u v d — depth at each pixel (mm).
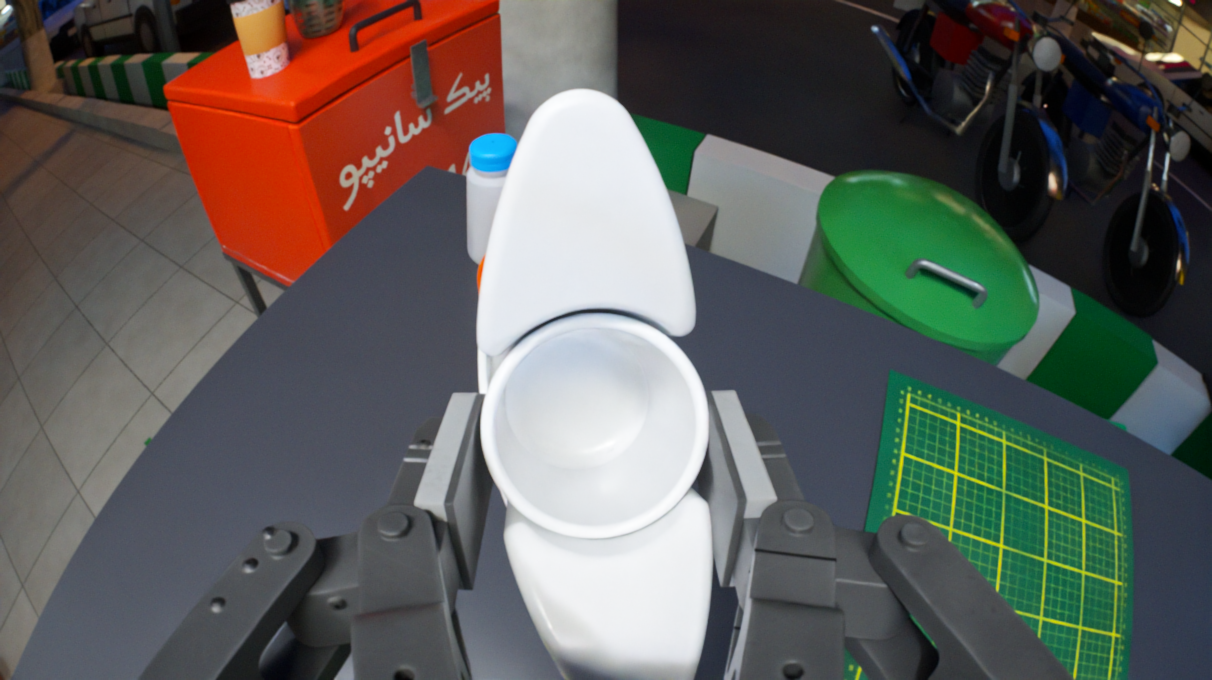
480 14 831
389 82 723
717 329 467
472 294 477
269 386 403
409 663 55
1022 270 691
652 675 96
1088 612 297
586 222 94
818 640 59
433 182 581
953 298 641
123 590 274
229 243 934
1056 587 316
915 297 651
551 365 161
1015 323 642
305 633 77
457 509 91
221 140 704
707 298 489
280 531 76
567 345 162
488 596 319
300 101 592
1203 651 240
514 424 159
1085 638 283
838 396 429
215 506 332
